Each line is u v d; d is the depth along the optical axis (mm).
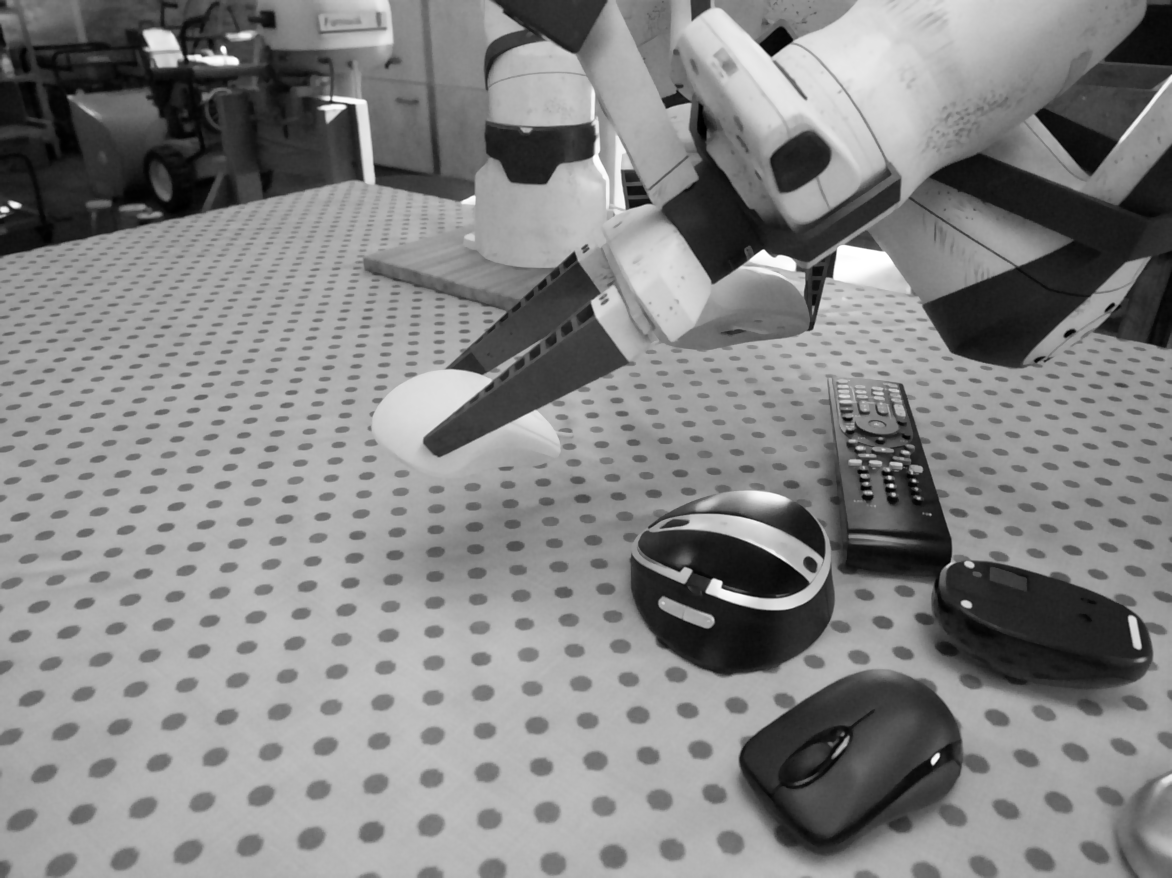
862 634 444
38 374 719
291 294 895
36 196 3851
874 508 497
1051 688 411
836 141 341
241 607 460
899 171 365
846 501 506
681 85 595
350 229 1115
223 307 860
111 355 754
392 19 5006
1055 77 358
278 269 968
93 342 780
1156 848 315
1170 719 394
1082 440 627
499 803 353
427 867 328
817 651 433
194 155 4372
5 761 370
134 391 691
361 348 770
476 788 359
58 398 679
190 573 485
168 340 785
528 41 832
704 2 536
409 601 465
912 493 510
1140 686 412
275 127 2686
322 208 1210
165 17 6391
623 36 358
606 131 4432
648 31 621
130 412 658
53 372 722
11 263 984
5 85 3437
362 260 999
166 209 4524
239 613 455
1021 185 390
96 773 365
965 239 418
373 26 2595
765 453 608
